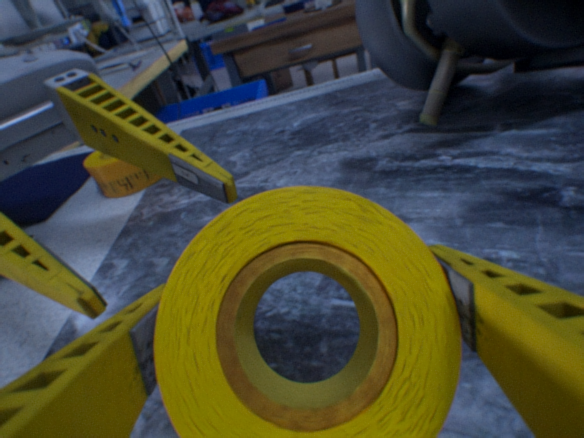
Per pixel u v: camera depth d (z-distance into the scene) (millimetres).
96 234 261
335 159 263
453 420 109
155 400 139
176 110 1547
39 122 175
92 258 236
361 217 80
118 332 68
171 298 77
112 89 164
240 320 82
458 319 74
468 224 175
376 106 326
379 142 268
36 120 173
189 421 70
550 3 196
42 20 850
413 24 250
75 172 374
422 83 295
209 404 71
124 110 154
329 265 85
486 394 112
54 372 57
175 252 217
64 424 50
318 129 316
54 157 451
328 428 70
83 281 98
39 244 106
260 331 154
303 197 82
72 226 281
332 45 1502
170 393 72
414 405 70
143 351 72
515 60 310
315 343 142
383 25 268
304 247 80
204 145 353
